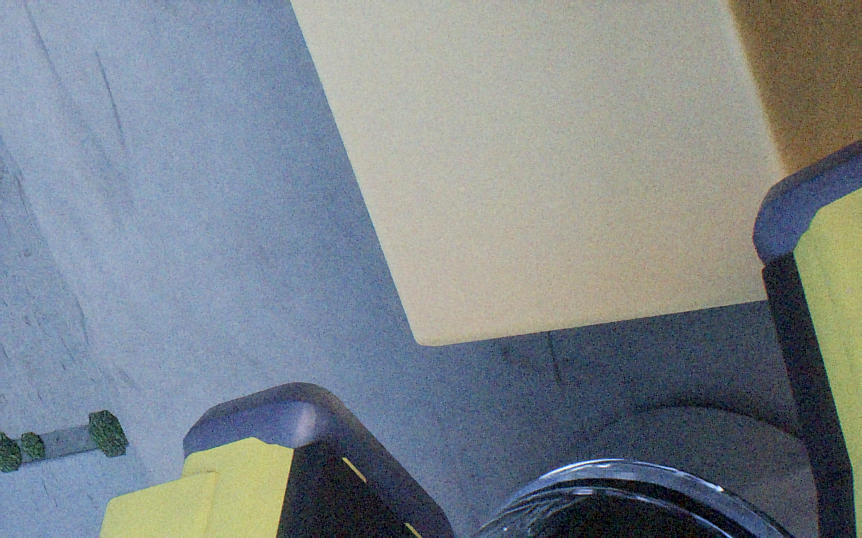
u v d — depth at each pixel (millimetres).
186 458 170
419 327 197
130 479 1158
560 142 179
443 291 193
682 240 174
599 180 177
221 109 240
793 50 170
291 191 237
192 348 256
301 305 242
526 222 184
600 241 179
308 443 164
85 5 249
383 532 166
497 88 181
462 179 187
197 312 254
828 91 172
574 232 181
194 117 243
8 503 1240
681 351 208
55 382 1174
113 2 245
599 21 172
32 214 269
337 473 163
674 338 208
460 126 185
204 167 245
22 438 1207
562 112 178
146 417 266
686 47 167
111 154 254
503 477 230
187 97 243
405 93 188
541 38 176
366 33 189
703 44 166
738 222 169
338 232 234
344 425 166
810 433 132
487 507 233
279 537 159
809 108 170
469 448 232
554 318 185
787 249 144
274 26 230
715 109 167
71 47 253
